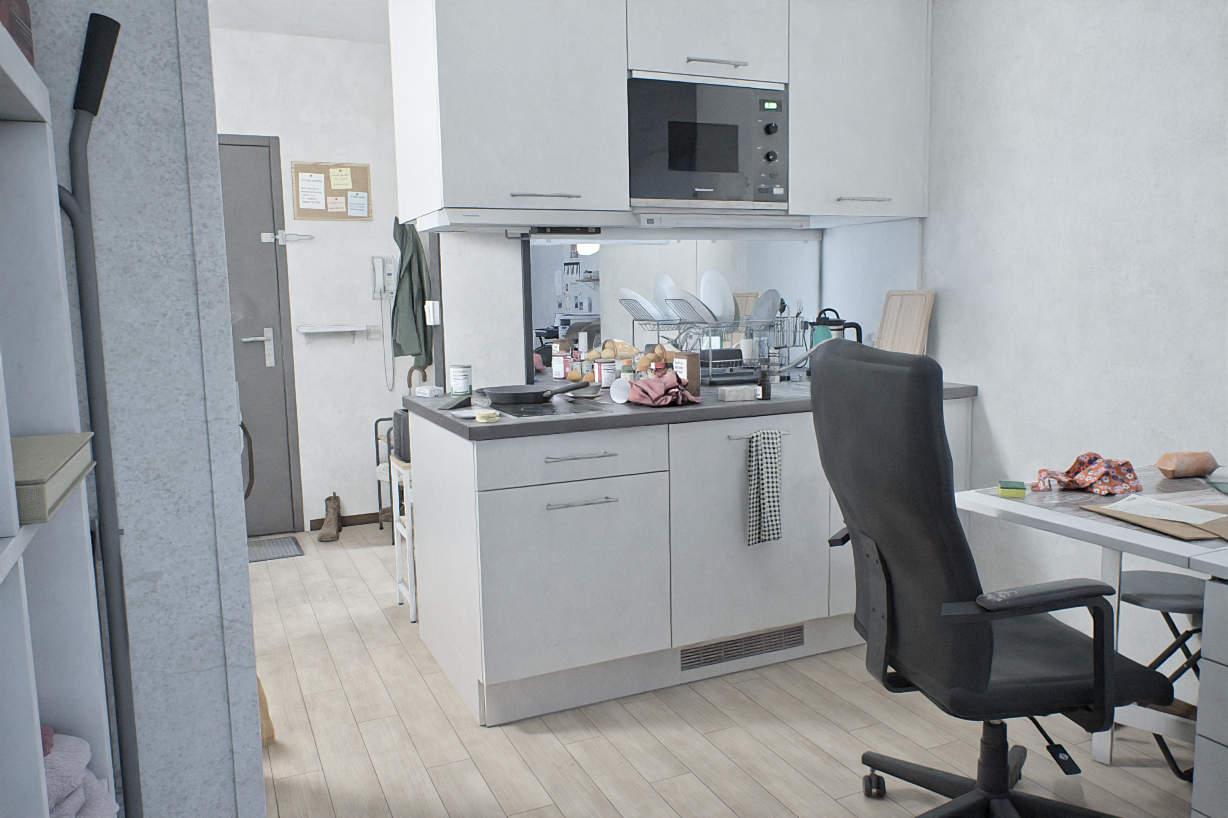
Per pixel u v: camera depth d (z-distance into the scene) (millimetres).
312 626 3517
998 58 3046
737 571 2907
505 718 2686
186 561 1145
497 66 2660
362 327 4832
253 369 4762
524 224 2676
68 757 892
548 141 2747
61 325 928
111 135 1063
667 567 2798
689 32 2903
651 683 2882
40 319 920
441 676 3031
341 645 3319
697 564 2842
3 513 621
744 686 2907
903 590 1838
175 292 1108
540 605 2634
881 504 1754
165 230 1096
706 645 2966
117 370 1091
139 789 1095
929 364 1623
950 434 3222
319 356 4896
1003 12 3014
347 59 4797
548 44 2716
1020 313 3037
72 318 1066
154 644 1139
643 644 2791
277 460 4859
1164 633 2654
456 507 2737
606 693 2818
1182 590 2388
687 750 2510
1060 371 2912
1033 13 2910
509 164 2705
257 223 4696
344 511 5037
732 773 2386
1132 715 2329
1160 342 2603
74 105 1021
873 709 2731
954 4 3201
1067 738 2533
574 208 2804
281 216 4735
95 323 1040
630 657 2840
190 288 1114
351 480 5035
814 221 3487
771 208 3097
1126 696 1769
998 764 1989
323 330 4752
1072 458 2894
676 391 2782
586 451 2644
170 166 1091
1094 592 1635
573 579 2669
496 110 2672
